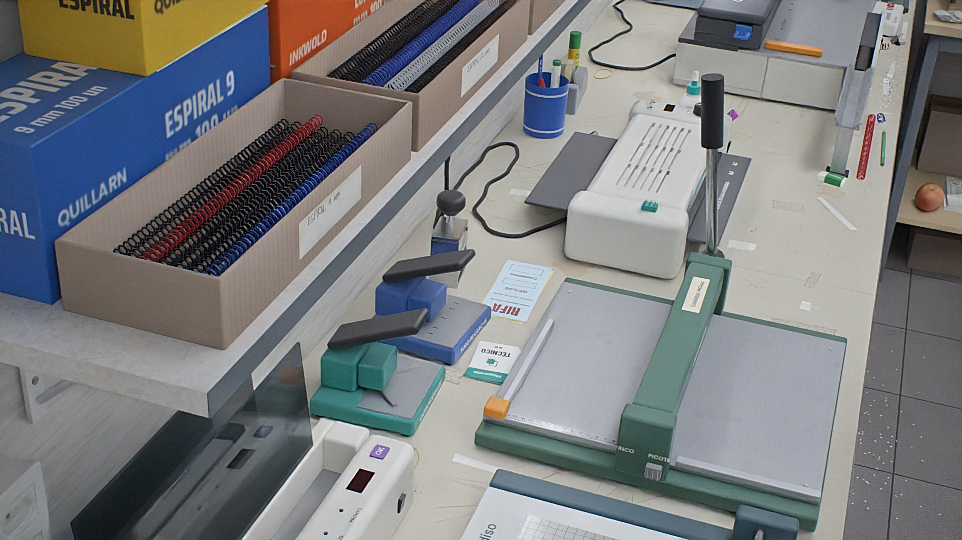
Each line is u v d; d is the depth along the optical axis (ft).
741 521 4.277
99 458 3.926
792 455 4.767
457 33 4.092
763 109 8.081
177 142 3.187
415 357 5.391
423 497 4.598
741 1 8.202
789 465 4.713
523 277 6.029
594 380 5.133
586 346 5.352
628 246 6.020
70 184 2.783
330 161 3.291
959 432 10.107
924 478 9.566
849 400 5.282
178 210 3.175
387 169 3.419
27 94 2.861
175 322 2.702
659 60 8.778
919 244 12.323
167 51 3.054
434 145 3.684
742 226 6.628
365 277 5.878
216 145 3.295
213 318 2.660
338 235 3.173
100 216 2.844
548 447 4.757
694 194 6.261
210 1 3.208
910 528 9.054
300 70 3.689
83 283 2.739
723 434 4.860
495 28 4.115
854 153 7.542
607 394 5.052
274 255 2.834
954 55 12.827
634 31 9.292
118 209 2.909
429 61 4.024
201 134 3.296
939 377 10.789
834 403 5.081
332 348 4.957
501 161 7.179
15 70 2.983
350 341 4.916
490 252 6.237
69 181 2.777
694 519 4.571
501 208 6.663
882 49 9.229
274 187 3.260
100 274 2.710
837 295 6.046
